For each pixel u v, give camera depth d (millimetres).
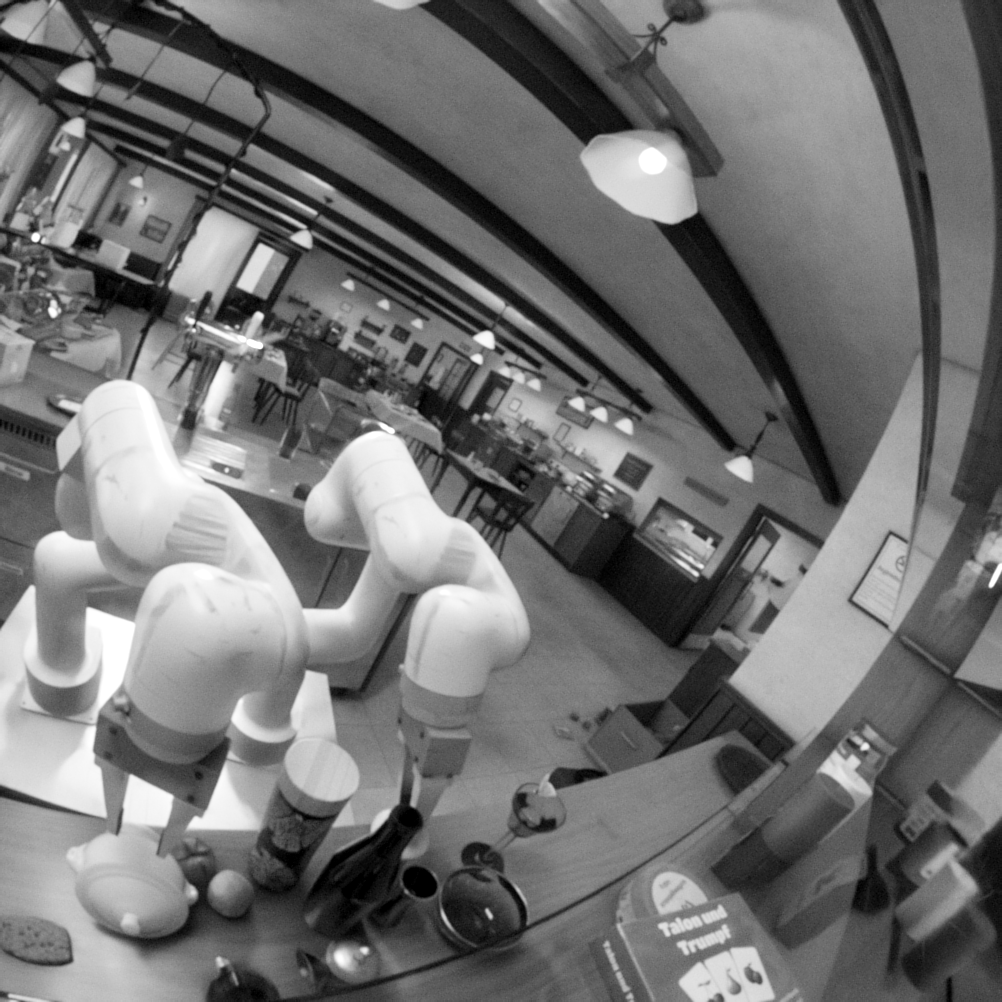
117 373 3191
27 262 1282
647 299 2873
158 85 1724
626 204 983
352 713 1768
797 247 1374
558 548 6339
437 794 361
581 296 3274
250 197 4755
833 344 1850
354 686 1756
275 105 1959
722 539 5241
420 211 3326
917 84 417
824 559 1521
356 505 448
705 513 5510
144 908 183
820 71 577
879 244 1032
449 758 350
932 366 1300
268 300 7618
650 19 688
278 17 985
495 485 4553
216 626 189
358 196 3288
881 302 1295
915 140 571
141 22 778
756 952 168
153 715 175
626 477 6591
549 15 805
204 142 3071
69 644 373
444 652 346
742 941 177
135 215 5044
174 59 1338
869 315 1427
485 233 3209
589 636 4245
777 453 4521
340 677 1692
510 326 6469
